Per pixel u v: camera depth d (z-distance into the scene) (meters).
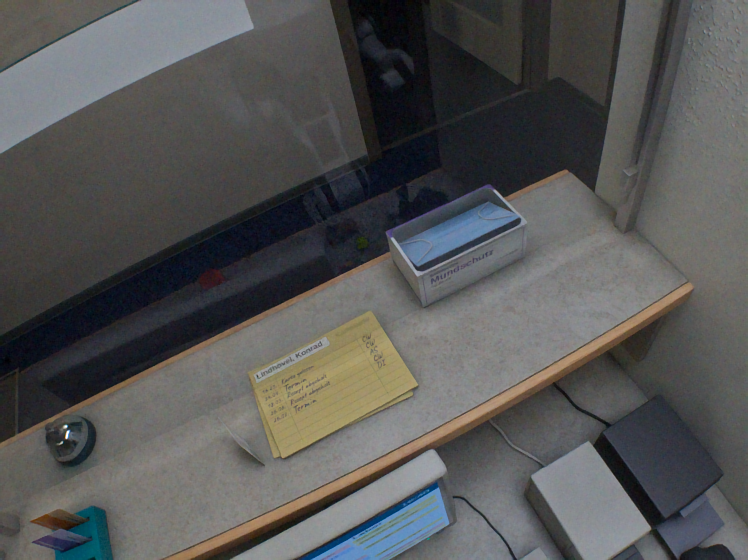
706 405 0.778
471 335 0.717
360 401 0.675
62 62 0.285
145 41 0.302
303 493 0.620
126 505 0.645
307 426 0.666
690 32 0.497
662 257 0.734
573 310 0.709
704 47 0.490
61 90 0.297
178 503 0.637
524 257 0.783
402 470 0.560
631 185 0.688
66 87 0.298
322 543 0.529
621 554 0.711
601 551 0.699
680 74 0.544
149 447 0.696
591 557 0.697
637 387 0.977
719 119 0.521
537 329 0.702
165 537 0.609
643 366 0.931
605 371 1.013
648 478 0.749
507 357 0.685
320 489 0.620
